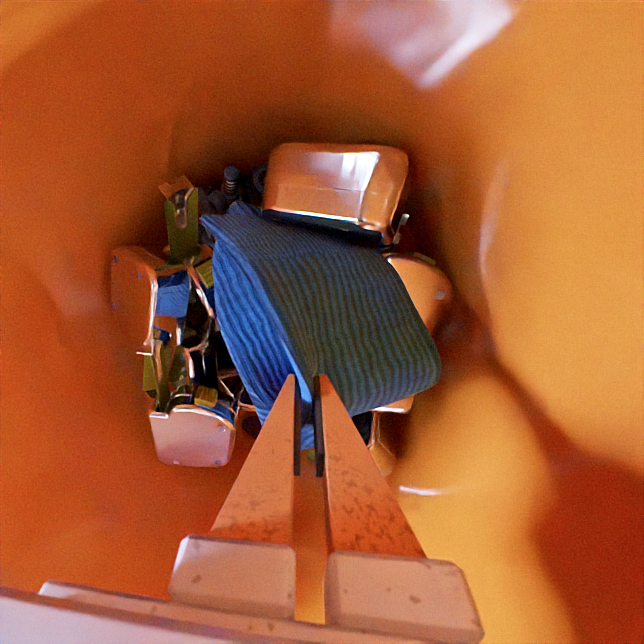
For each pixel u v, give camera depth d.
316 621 0.139
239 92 0.097
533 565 0.085
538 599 0.081
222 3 0.058
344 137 0.122
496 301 0.106
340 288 0.113
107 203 0.143
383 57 0.060
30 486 0.157
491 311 0.112
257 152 0.163
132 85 0.086
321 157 0.095
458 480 0.125
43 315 0.154
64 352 0.173
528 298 0.086
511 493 0.098
